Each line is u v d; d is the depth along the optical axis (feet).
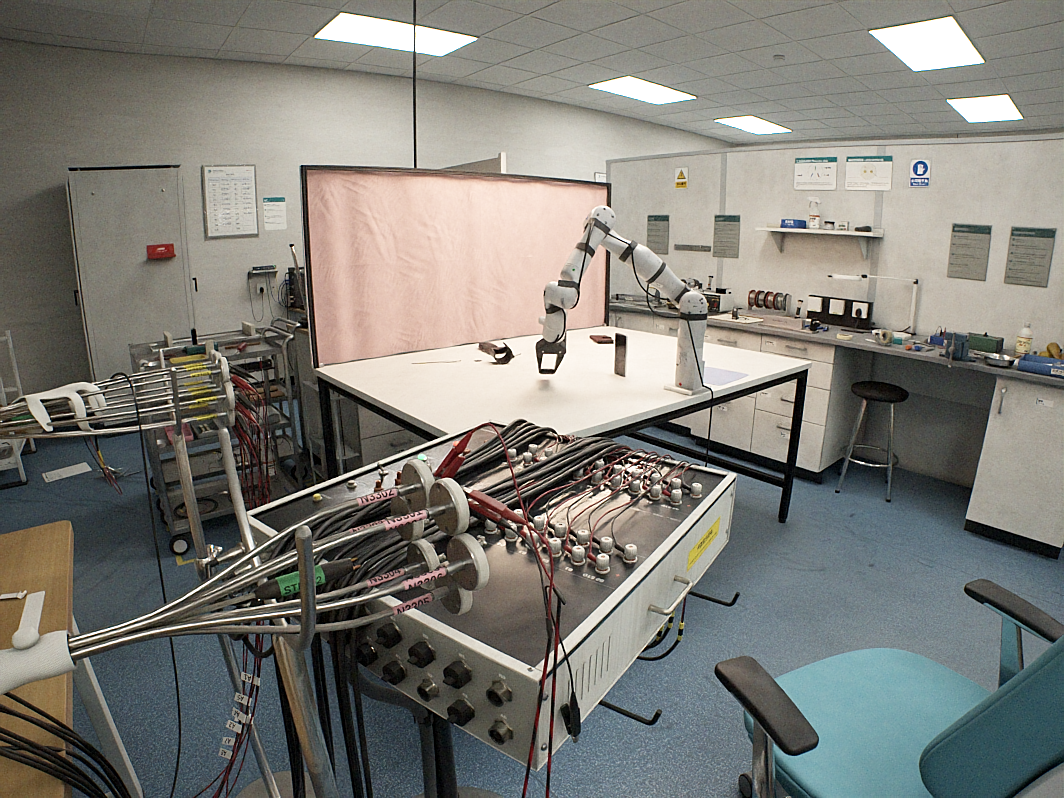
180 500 8.558
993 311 9.121
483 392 6.586
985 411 9.516
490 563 1.986
